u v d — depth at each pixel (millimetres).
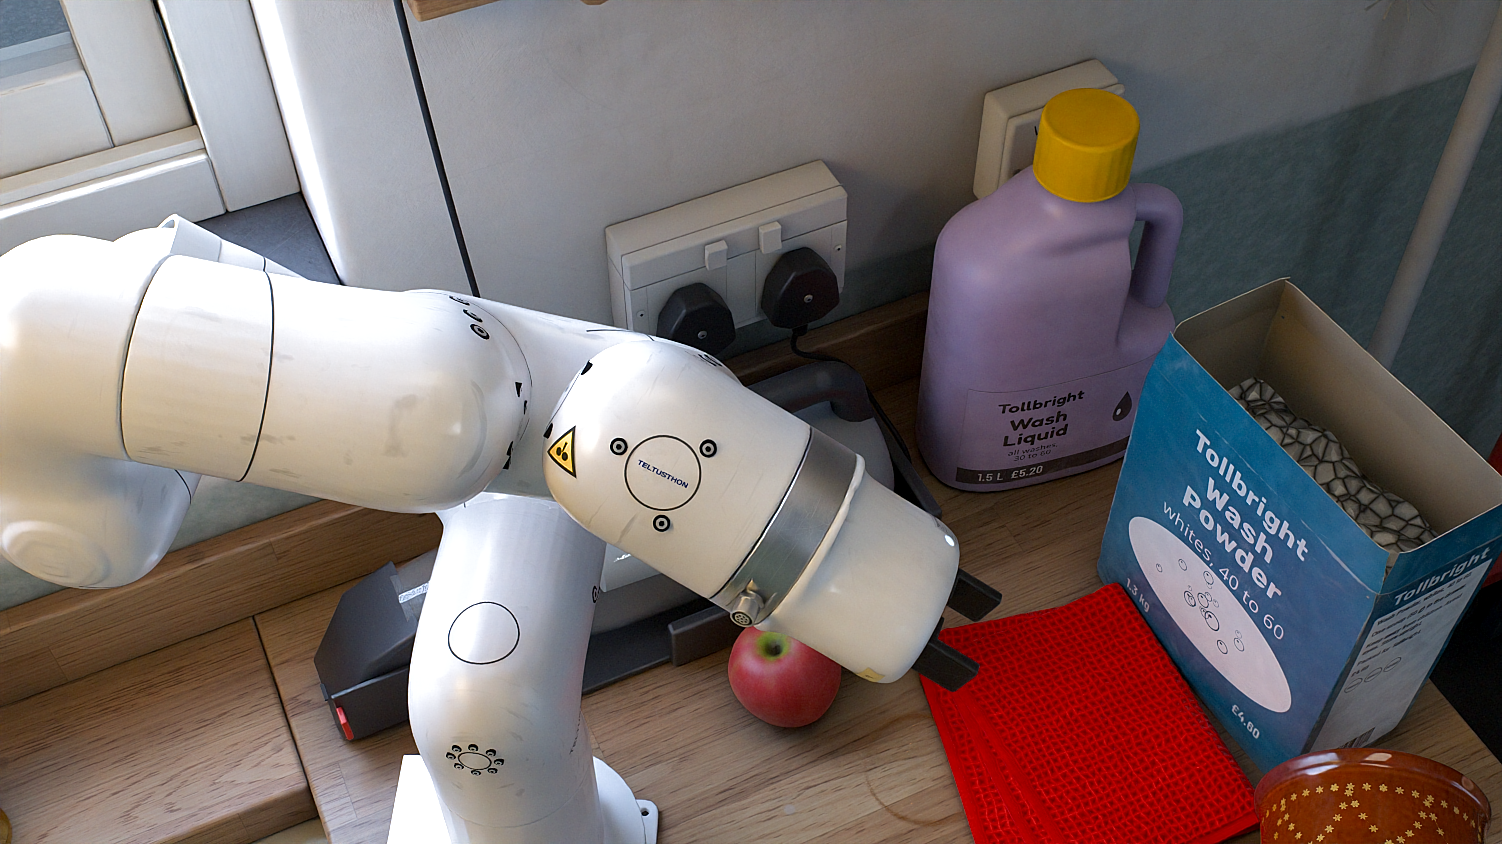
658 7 911
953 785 1015
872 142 1060
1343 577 870
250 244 975
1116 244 1012
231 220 988
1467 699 2097
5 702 1050
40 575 675
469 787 778
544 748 764
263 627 1090
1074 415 1110
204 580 1050
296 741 1037
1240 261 1344
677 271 1009
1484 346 1643
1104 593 1081
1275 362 1011
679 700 1054
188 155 957
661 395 605
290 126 928
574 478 609
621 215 1010
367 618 1006
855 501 632
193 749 1033
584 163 968
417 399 593
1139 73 1125
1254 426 892
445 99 893
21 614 1013
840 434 1052
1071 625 1075
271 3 817
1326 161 1296
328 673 1034
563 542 794
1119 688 1046
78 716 1048
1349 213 1364
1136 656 1060
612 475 604
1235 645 989
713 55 952
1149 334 1088
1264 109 1214
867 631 622
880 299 1177
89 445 609
